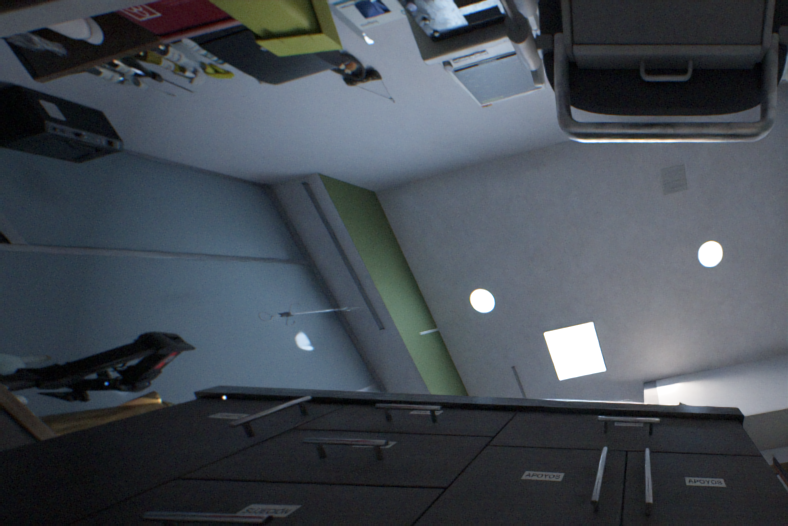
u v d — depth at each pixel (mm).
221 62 1167
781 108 2482
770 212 2752
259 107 1534
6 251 1253
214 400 731
